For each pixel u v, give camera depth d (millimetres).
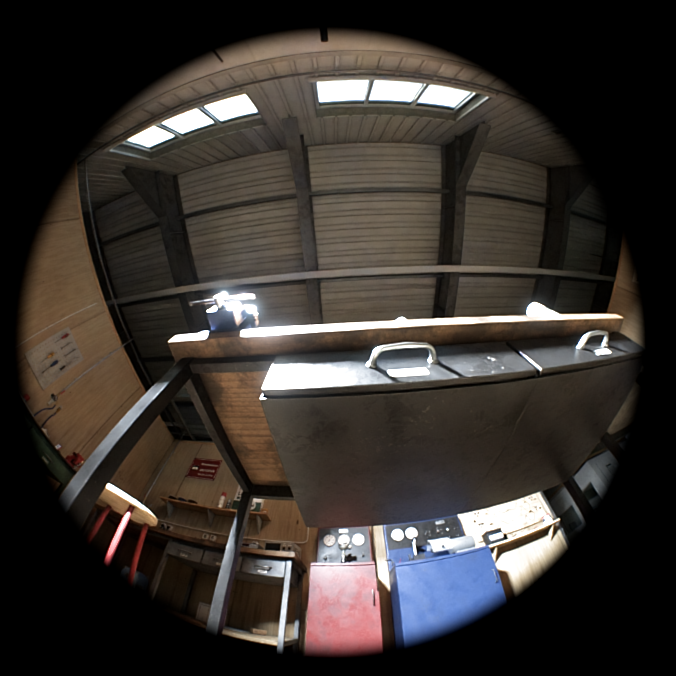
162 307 4861
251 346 537
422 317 4879
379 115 2338
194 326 4421
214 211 3875
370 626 1001
